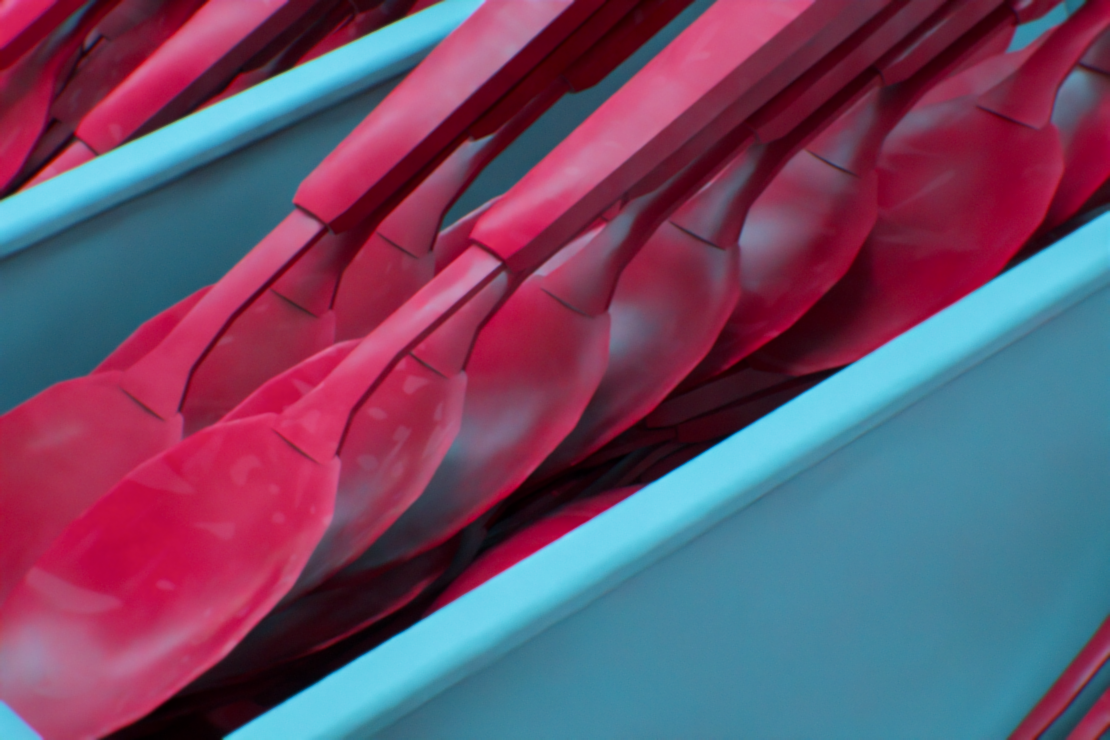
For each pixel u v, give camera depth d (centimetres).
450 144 40.6
